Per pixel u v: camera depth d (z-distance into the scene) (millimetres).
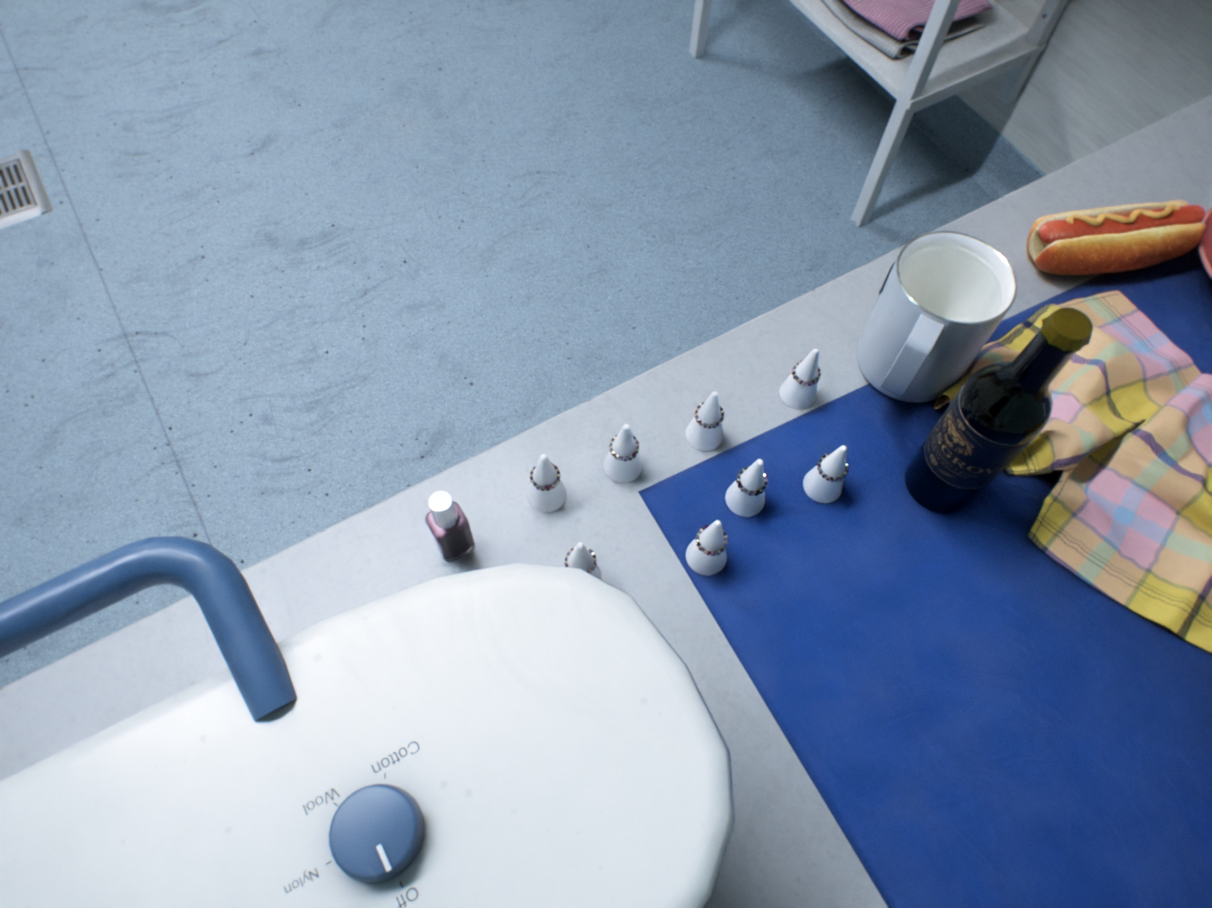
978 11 1686
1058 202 790
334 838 359
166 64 2121
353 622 418
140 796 378
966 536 625
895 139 1703
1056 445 633
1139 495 641
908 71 1590
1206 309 733
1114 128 1679
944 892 513
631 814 380
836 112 2103
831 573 609
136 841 369
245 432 1631
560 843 373
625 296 1812
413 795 381
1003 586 607
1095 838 530
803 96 2128
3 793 378
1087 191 798
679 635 585
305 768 385
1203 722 565
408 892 363
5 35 2157
